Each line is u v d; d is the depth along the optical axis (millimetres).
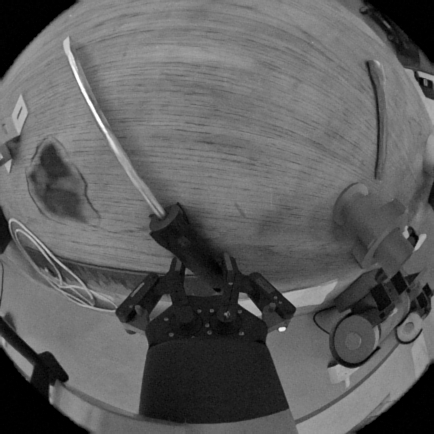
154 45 65
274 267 228
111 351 261
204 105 102
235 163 132
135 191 136
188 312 93
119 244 173
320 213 175
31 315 184
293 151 128
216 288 203
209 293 248
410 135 107
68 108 76
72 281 222
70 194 125
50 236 155
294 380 264
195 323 92
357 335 225
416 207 211
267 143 123
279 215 169
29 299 221
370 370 205
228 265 163
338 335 287
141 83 84
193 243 144
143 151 116
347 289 377
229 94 98
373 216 110
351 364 193
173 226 127
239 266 216
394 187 163
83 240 165
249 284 143
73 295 266
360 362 176
